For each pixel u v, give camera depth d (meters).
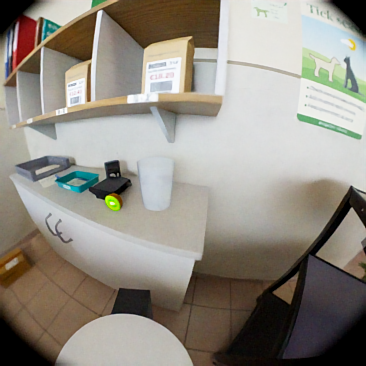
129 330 0.189
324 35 0.193
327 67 0.247
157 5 0.160
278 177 0.475
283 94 0.349
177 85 0.267
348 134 0.313
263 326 0.406
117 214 0.343
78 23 0.165
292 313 0.218
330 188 0.422
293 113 0.365
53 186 0.431
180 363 0.132
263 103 0.383
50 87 0.287
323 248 0.557
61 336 0.309
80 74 0.297
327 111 0.316
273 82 0.341
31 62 0.242
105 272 0.515
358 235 0.452
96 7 0.139
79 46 0.264
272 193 0.508
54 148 0.709
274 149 0.438
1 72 0.374
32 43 0.246
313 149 0.390
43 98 0.277
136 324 0.207
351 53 0.178
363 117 0.259
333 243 0.525
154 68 0.265
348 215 0.434
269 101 0.374
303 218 0.516
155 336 0.186
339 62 0.218
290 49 0.268
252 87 0.370
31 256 0.704
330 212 0.462
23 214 0.811
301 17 0.191
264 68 0.329
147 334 0.187
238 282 0.838
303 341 0.133
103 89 0.262
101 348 0.132
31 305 0.378
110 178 0.478
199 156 0.520
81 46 0.267
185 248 0.261
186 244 0.272
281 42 0.267
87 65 0.287
